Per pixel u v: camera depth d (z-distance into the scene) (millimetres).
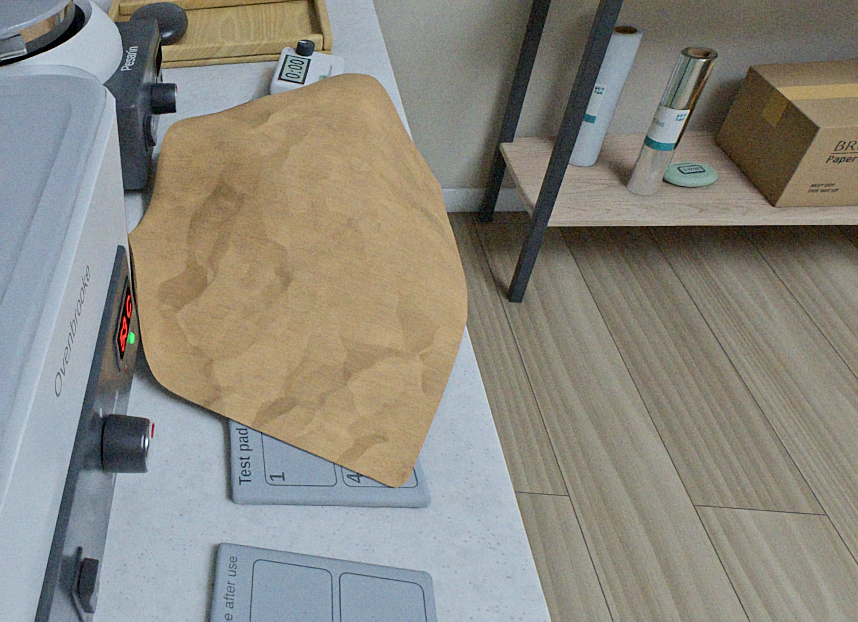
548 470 1304
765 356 1408
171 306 508
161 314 503
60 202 326
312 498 377
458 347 441
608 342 1490
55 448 275
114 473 371
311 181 505
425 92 1676
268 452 401
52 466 272
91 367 337
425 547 356
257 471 393
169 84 621
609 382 1419
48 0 653
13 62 565
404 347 440
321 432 403
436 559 351
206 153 554
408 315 457
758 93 1416
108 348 355
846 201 1346
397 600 332
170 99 617
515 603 331
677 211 1413
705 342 1453
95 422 327
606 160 1561
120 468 338
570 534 1214
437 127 1729
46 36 568
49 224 315
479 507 367
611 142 1605
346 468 386
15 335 266
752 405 1336
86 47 573
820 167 1312
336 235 491
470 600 335
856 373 1351
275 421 412
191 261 534
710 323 1485
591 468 1294
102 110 383
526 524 1238
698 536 1180
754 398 1346
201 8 869
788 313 1474
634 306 1548
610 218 1427
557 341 1512
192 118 589
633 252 1664
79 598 291
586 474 1287
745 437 1292
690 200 1430
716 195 1429
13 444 229
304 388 427
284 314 474
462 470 383
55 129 423
